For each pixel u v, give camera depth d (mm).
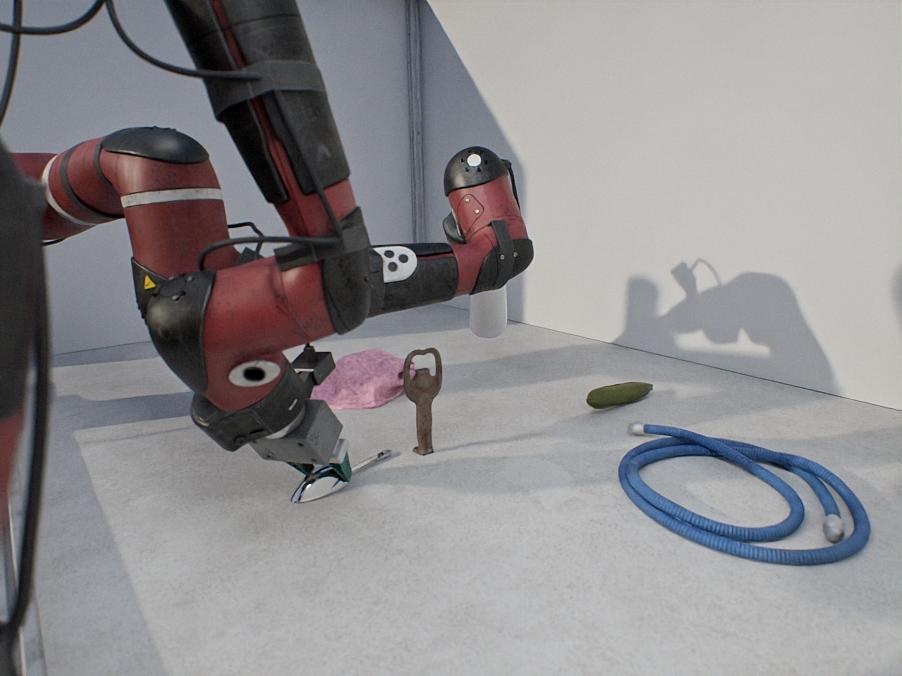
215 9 422
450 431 898
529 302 1577
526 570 569
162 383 1150
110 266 1409
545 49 1404
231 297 504
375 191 1802
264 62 425
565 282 1466
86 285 1385
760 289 1093
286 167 461
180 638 490
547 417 946
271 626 501
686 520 618
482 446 844
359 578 561
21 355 194
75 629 502
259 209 1599
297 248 488
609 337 1385
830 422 907
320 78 472
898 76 885
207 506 695
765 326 1096
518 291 1604
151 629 500
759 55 1033
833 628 488
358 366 1047
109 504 704
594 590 539
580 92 1343
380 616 511
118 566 586
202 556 600
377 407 1003
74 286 1371
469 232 817
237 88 433
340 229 475
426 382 798
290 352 1356
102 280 1404
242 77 427
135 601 535
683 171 1177
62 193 778
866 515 628
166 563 589
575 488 722
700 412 956
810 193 1003
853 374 993
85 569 582
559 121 1404
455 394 1059
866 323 967
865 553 586
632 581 550
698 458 795
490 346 1377
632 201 1280
